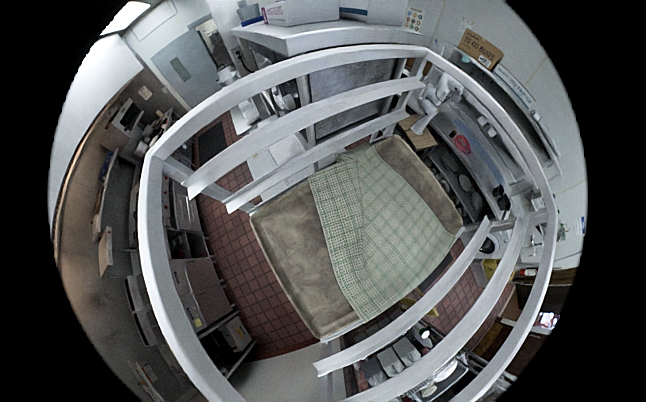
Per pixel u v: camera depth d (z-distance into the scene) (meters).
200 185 0.207
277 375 0.757
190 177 0.195
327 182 0.465
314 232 0.423
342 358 0.197
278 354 1.142
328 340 0.295
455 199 1.508
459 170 1.363
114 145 0.748
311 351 1.052
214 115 0.147
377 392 0.082
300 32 0.134
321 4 0.133
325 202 0.445
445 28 0.561
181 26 0.718
